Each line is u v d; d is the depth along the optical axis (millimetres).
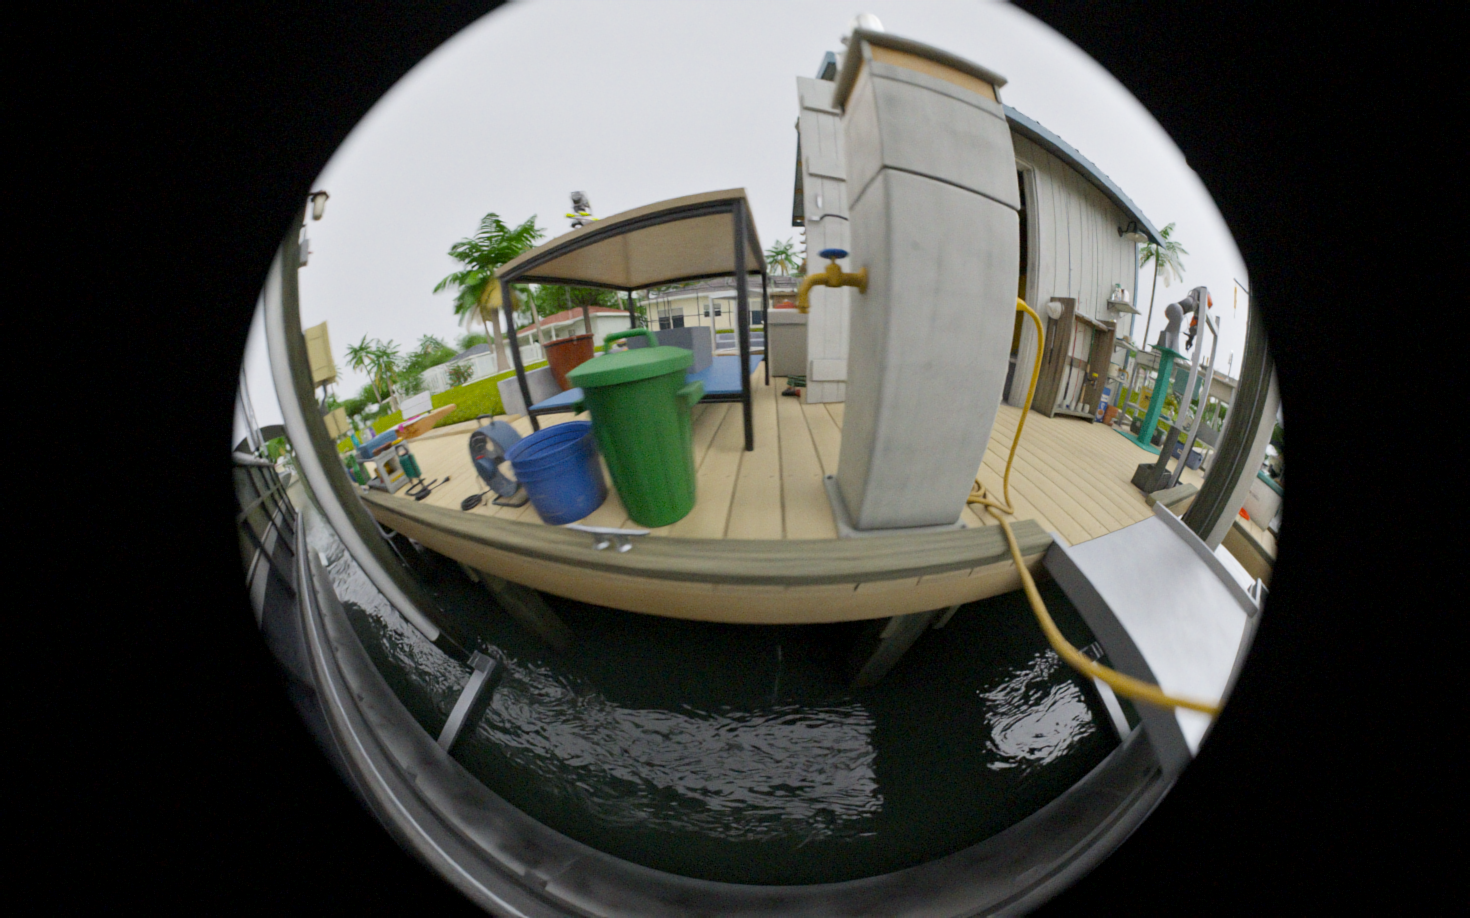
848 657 992
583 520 640
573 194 724
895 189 247
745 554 482
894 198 255
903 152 210
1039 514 543
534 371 1839
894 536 497
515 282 742
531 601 899
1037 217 845
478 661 743
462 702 556
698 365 1240
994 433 1088
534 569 516
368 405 27313
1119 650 158
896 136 196
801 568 447
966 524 523
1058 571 376
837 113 657
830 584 454
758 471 840
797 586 463
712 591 478
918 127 178
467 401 2396
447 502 679
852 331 515
